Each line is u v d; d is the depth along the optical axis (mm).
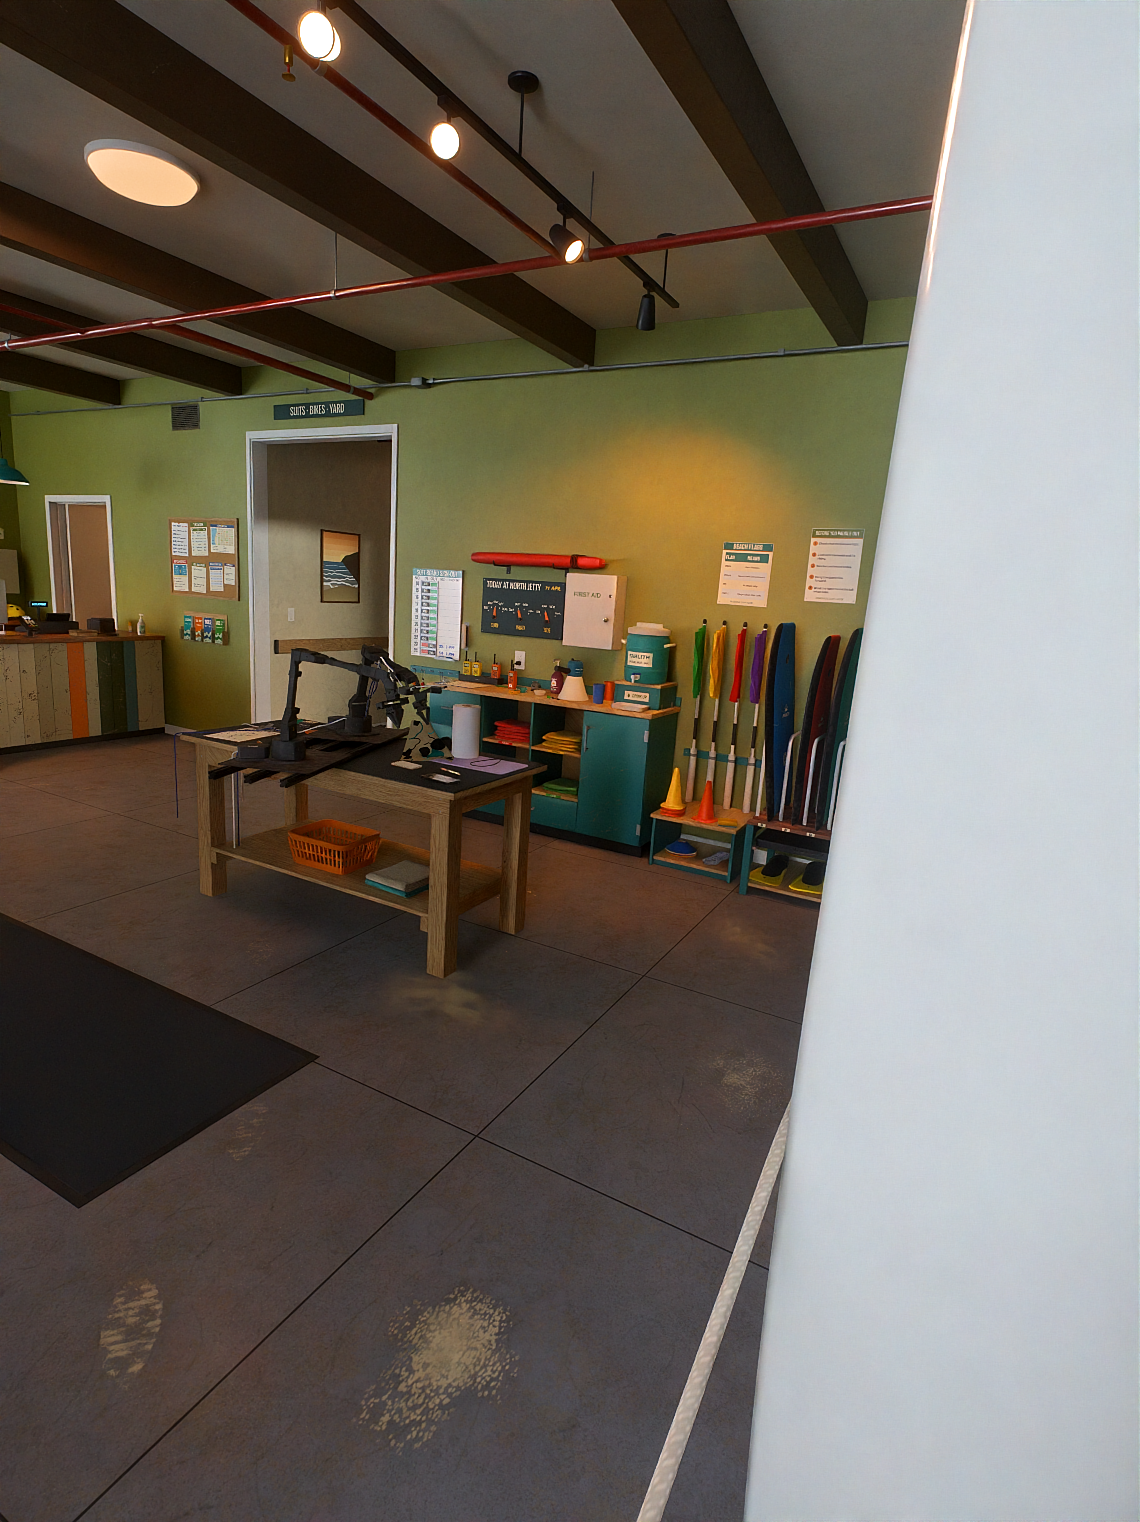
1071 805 269
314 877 3544
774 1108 2557
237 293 4531
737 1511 1420
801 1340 397
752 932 3904
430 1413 1552
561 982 3285
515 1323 1753
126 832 4754
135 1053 2619
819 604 4540
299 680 7339
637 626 4892
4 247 4224
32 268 4507
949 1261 325
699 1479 1467
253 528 6634
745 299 4277
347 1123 2358
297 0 2255
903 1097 332
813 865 4550
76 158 3231
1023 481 268
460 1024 2924
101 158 3114
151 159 3122
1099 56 239
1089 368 249
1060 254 252
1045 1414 305
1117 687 254
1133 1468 285
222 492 6747
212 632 7007
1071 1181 285
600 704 4908
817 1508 402
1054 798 272
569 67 2469
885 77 2420
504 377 5289
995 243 268
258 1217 1995
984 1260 314
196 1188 2075
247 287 4582
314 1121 2357
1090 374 249
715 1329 326
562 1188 2157
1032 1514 315
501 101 2665
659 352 4762
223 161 2733
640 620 5085
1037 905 281
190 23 2380
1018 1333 308
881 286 3987
